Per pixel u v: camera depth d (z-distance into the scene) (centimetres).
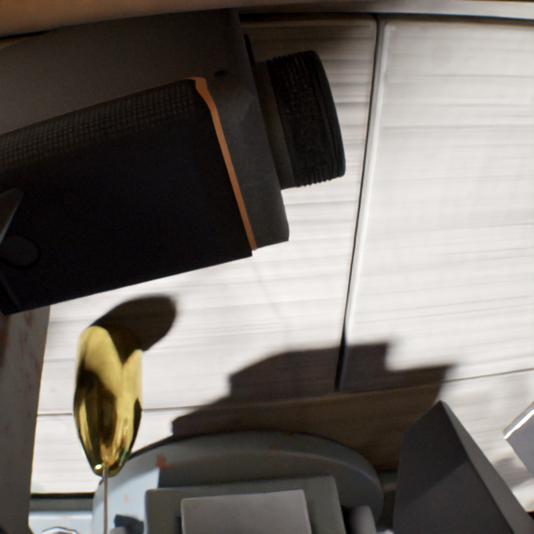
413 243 25.8
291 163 14.6
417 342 29.8
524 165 23.9
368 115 22.9
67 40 17.2
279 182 15.1
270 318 27.7
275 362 29.6
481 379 32.7
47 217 13.8
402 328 29.1
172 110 13.0
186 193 13.9
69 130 13.2
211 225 14.5
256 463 31.4
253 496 27.0
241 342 28.4
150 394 30.1
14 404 17.9
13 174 13.2
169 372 29.2
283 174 14.9
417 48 20.3
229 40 14.8
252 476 31.3
